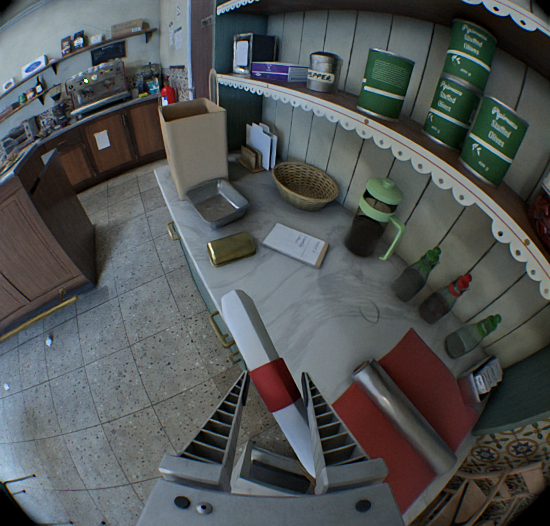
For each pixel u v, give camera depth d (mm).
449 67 170
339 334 390
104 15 974
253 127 688
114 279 1396
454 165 201
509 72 121
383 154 451
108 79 1490
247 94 685
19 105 981
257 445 847
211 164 575
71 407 744
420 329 397
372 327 400
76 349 1004
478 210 304
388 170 460
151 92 1877
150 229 1746
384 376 292
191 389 1012
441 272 429
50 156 929
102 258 1503
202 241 513
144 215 1856
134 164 2403
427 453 198
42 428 537
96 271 1417
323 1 261
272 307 419
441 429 249
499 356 304
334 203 648
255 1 303
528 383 169
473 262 346
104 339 1100
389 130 249
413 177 411
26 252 770
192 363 1110
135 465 643
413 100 322
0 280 658
